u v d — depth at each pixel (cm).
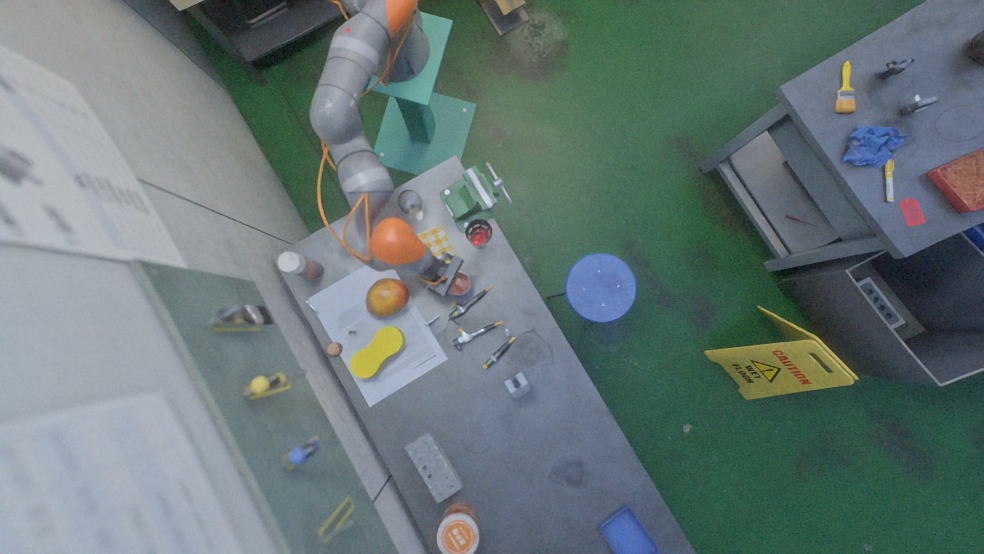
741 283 265.4
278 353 141.8
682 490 254.2
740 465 255.7
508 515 172.1
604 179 271.0
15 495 64.7
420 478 173.2
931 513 254.6
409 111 234.3
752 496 254.2
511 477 173.4
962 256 219.1
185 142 172.2
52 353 77.9
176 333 102.8
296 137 272.6
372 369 171.1
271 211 221.5
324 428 143.2
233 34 255.3
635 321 263.0
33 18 136.7
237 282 142.5
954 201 182.7
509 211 268.9
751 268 266.3
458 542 159.9
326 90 142.3
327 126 144.2
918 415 259.0
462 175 172.8
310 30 256.7
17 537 63.2
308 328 182.2
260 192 222.1
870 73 189.2
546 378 177.0
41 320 79.7
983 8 191.0
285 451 116.5
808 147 203.7
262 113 273.9
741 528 252.6
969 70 188.9
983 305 225.6
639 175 271.4
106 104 137.8
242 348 124.1
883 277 256.0
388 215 182.9
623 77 277.2
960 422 258.9
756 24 280.5
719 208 269.6
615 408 258.2
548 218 268.6
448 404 175.9
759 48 279.1
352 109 145.7
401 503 174.7
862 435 257.7
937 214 183.8
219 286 130.9
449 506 171.7
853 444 257.2
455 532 160.2
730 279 265.6
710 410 258.4
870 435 257.8
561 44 279.0
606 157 272.3
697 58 278.4
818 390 259.8
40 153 102.0
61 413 73.2
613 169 271.7
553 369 177.3
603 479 173.5
